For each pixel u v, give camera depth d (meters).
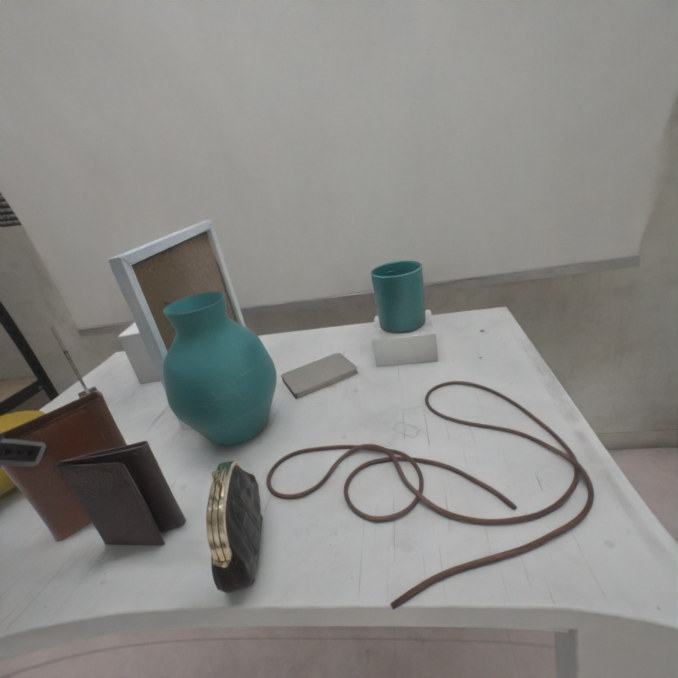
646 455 1.310
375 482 0.423
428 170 0.910
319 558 0.355
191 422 0.473
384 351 0.627
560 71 0.809
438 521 0.368
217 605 0.332
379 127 0.881
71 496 0.423
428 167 0.908
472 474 0.411
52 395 1.449
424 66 0.824
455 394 0.540
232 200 0.981
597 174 0.882
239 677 0.942
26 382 1.395
